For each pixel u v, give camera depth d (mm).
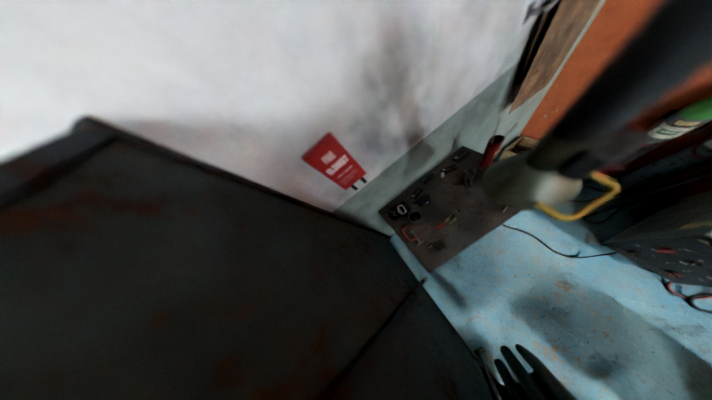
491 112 1003
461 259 1508
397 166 914
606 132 250
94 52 249
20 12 206
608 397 890
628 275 1035
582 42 913
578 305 1076
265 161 509
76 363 139
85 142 256
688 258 742
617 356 931
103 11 230
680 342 864
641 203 1143
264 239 405
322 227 715
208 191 380
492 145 781
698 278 769
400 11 403
